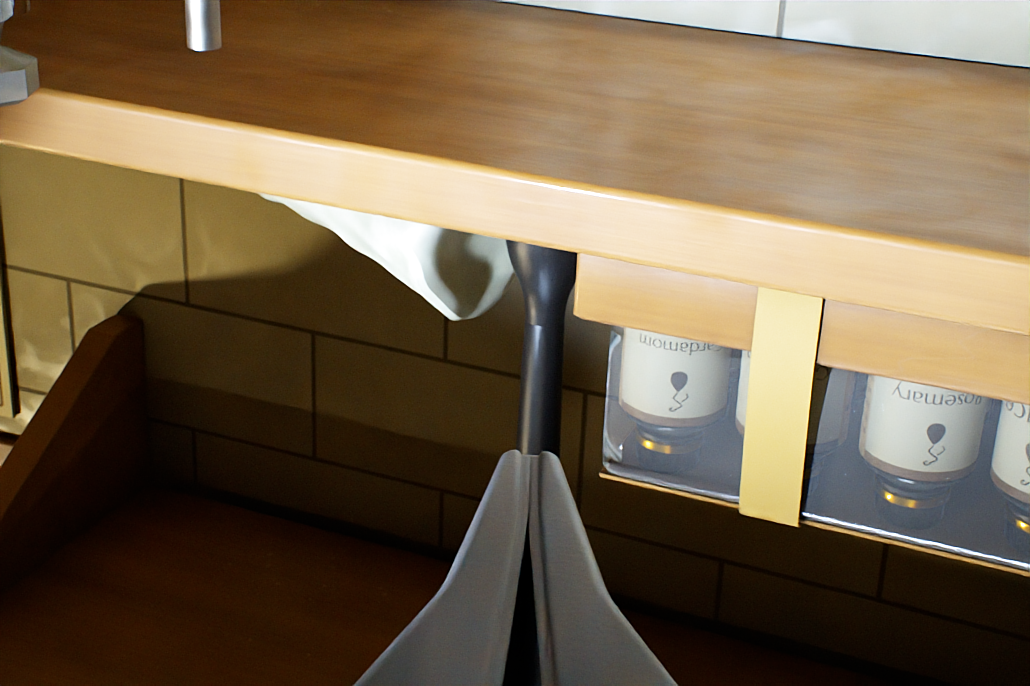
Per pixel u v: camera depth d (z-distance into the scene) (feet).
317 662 2.548
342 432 2.823
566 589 0.498
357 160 1.759
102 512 2.908
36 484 2.713
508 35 2.219
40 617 2.635
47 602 2.674
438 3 2.375
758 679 2.554
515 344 2.619
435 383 2.709
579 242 1.690
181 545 2.842
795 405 1.724
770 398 1.731
